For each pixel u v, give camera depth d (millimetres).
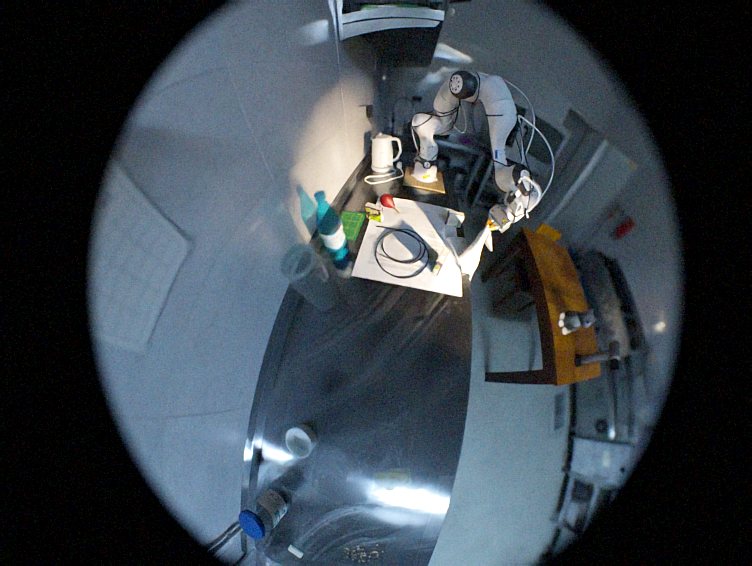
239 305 290
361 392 398
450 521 497
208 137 114
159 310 92
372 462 299
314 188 534
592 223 1070
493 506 499
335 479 264
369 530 175
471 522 452
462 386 399
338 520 188
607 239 828
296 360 429
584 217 1452
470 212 2116
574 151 1064
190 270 154
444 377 415
